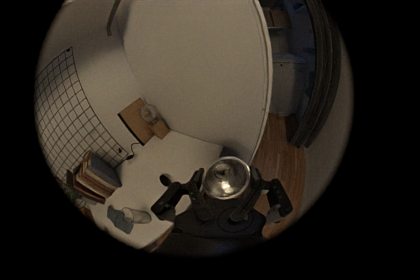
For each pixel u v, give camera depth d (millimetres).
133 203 155
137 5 199
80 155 155
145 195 204
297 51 652
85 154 176
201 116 339
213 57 203
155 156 398
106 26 259
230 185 116
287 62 666
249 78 183
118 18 288
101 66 313
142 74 412
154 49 283
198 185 92
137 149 459
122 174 293
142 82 454
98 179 145
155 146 461
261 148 777
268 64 145
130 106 459
